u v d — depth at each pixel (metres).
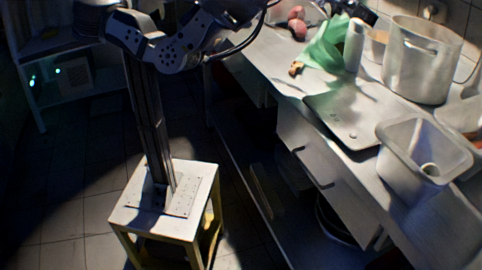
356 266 1.060
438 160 0.503
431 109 0.744
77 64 2.023
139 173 1.135
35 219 1.411
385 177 0.517
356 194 0.582
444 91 0.735
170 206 0.997
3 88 1.709
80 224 1.433
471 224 0.424
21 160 1.817
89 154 1.910
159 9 0.700
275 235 1.204
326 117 0.663
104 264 1.253
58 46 1.740
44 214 1.452
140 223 0.942
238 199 1.643
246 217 1.543
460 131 0.629
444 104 0.770
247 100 2.055
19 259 1.166
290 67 0.919
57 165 1.802
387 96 0.748
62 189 1.629
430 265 0.374
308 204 1.338
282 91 0.797
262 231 1.470
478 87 0.809
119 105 2.419
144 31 0.483
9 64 1.844
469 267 0.353
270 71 0.893
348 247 1.056
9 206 1.452
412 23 0.843
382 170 0.521
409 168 0.420
